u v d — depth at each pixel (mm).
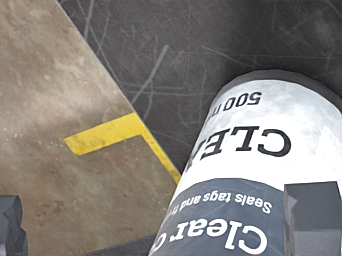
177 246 331
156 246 344
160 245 341
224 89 412
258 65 404
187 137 440
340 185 176
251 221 333
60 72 1710
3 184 1932
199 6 395
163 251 335
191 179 365
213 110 405
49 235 1985
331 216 168
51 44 1677
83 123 1768
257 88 395
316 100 392
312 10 381
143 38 413
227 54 406
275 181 351
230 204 340
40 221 1967
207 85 419
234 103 394
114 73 430
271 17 388
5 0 1649
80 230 1948
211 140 379
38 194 1920
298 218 169
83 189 1874
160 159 1765
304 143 371
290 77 398
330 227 166
